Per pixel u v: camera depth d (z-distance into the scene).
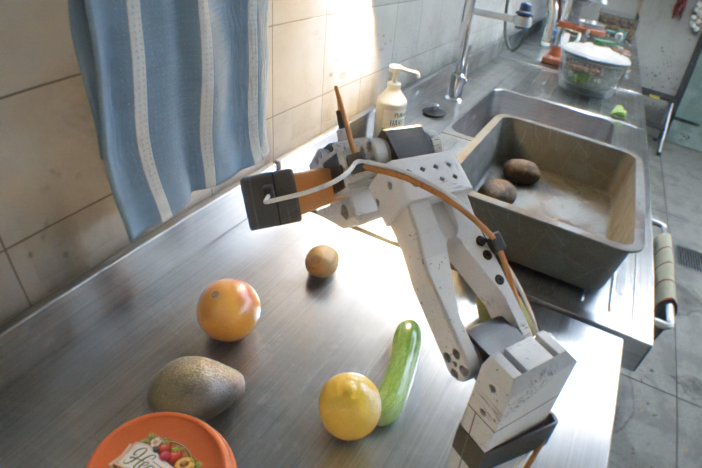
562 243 0.637
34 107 0.399
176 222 0.617
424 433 0.458
